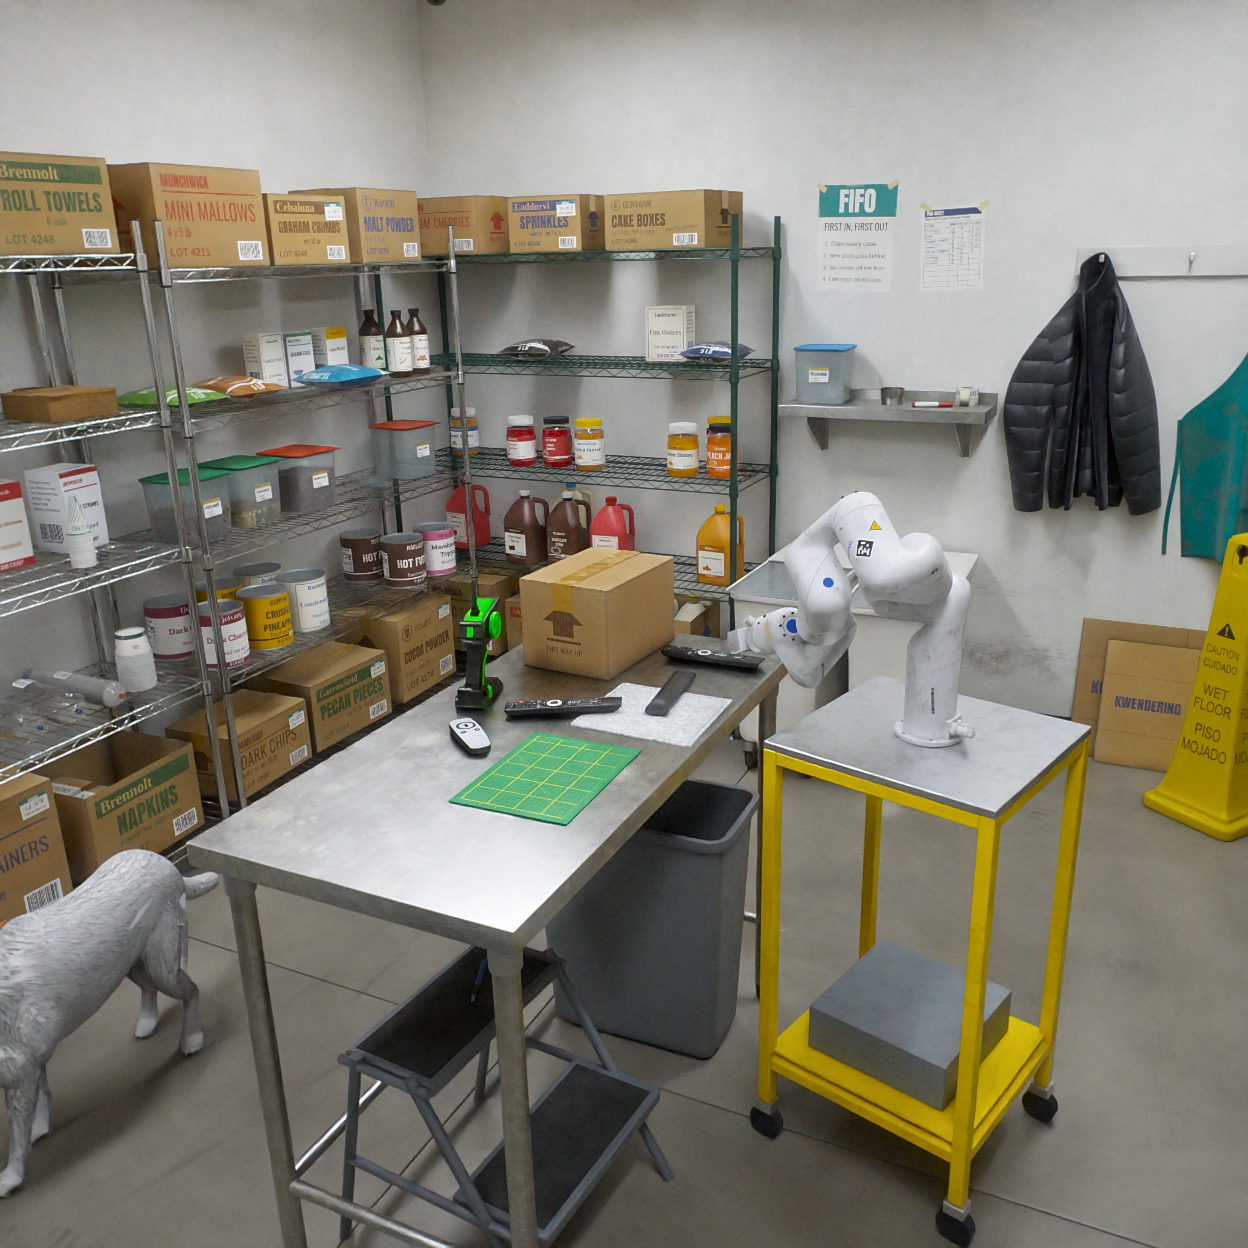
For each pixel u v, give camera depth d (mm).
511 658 2521
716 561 4161
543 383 4718
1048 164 3660
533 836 1748
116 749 3454
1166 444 3750
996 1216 2157
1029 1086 2375
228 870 1730
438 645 4456
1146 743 3949
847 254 4020
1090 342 3617
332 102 4108
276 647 3576
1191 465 3721
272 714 3652
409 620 4253
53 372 3181
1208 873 3301
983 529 4096
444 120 4562
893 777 1932
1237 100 3390
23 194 2630
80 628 3408
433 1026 2048
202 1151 2363
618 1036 2678
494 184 4548
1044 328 3747
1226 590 3411
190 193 3075
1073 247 3699
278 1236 2153
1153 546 3861
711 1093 2490
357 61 4200
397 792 1903
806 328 4164
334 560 4414
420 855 1701
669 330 4182
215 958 3017
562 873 1642
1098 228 3651
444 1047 1993
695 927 2448
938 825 3612
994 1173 2257
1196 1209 2161
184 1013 2658
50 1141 2400
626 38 4142
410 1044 2003
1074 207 3664
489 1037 2036
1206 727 3523
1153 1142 2324
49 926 2233
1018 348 3864
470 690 2229
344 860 1693
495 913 1547
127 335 3436
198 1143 2385
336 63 4103
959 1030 2188
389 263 3793
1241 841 3471
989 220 3786
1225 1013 2704
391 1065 1955
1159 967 2881
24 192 2631
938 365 3997
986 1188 2221
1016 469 3879
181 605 3462
